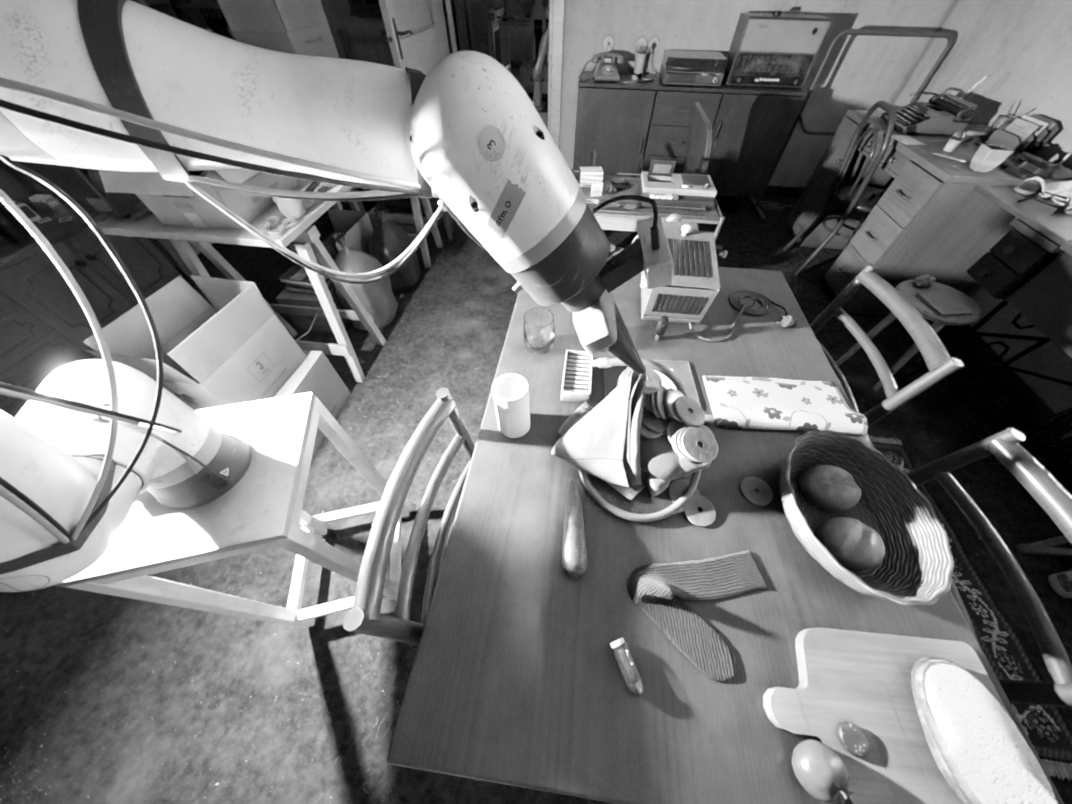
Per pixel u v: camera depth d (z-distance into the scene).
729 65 2.399
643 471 0.645
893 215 1.835
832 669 0.456
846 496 0.567
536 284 0.340
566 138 3.079
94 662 1.072
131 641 1.106
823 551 0.495
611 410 0.550
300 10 1.562
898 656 0.465
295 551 0.651
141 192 1.043
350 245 1.998
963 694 0.419
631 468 0.585
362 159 0.332
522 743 0.423
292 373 1.415
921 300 1.507
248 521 0.602
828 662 0.460
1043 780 0.376
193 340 1.038
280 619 0.977
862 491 0.610
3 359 1.544
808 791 0.386
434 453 1.535
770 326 0.909
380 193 0.336
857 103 2.683
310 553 0.674
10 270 1.538
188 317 1.250
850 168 2.255
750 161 2.674
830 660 0.462
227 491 0.634
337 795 0.909
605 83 2.450
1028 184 1.408
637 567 0.546
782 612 0.511
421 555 1.274
